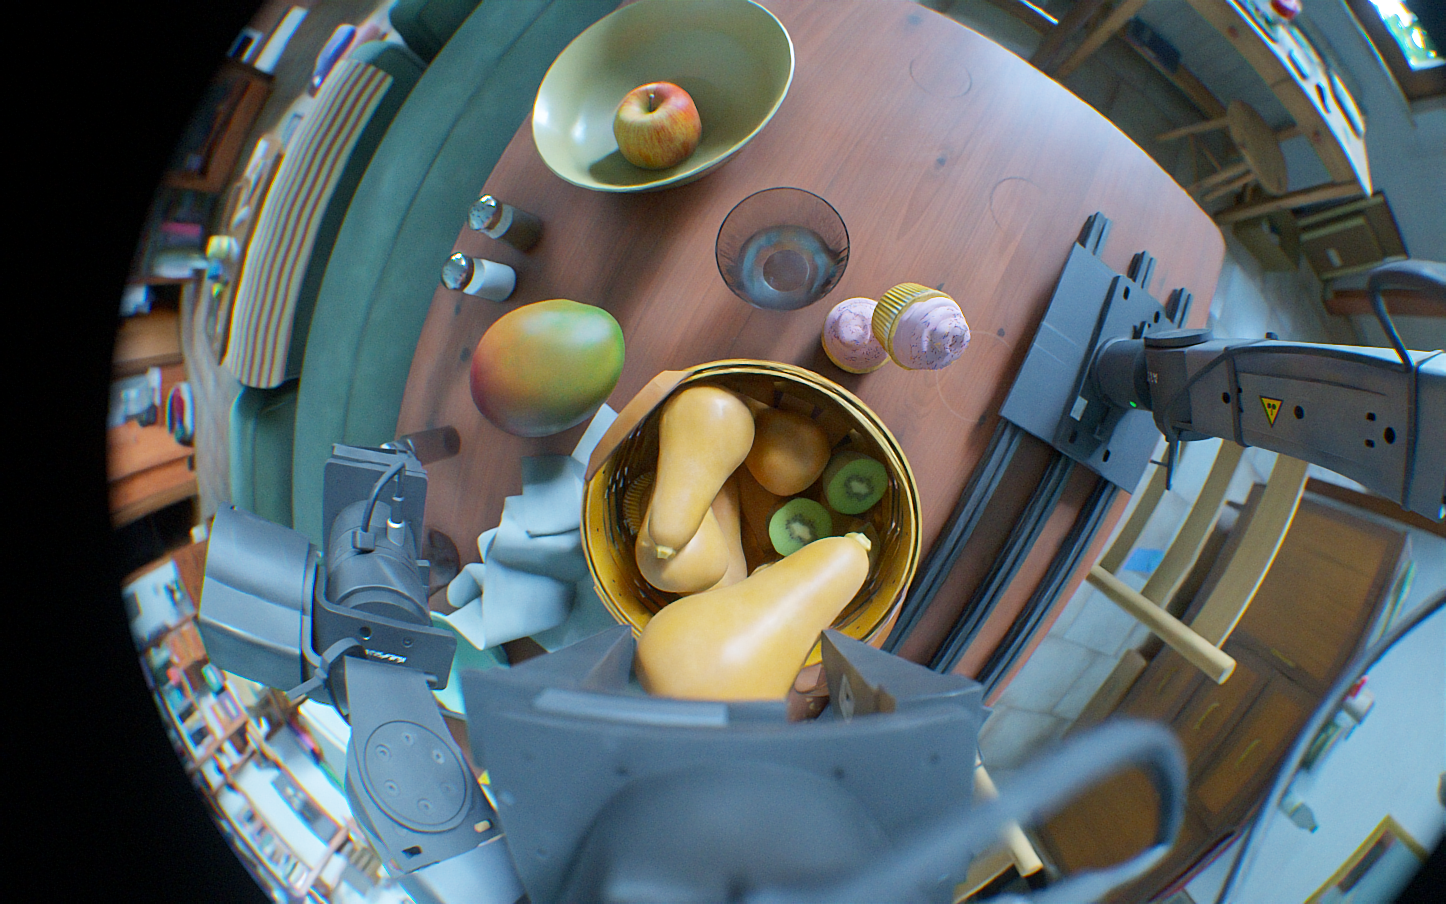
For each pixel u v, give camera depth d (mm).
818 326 373
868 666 130
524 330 266
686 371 253
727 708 82
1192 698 984
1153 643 1398
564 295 348
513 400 271
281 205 157
